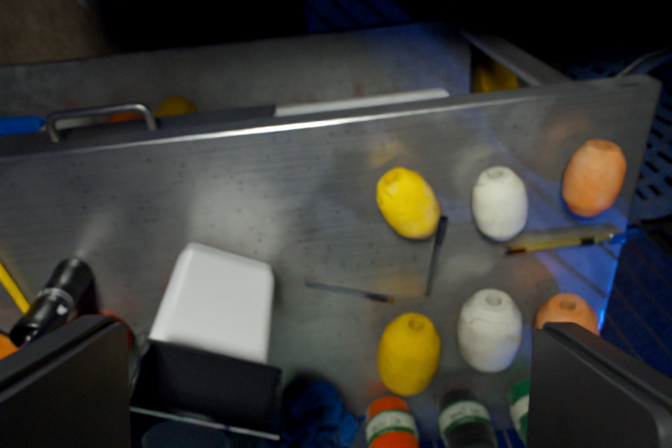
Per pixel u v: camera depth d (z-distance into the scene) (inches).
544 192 24.66
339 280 26.57
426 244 25.76
